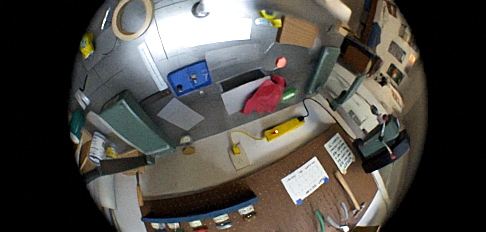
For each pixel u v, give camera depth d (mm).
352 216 202
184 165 428
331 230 192
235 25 223
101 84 120
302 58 400
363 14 1103
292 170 411
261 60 336
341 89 2037
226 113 452
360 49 986
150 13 106
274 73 402
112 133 220
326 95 528
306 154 455
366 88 891
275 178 393
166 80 244
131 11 82
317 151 483
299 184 368
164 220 177
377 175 303
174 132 394
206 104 372
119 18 70
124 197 220
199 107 367
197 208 296
